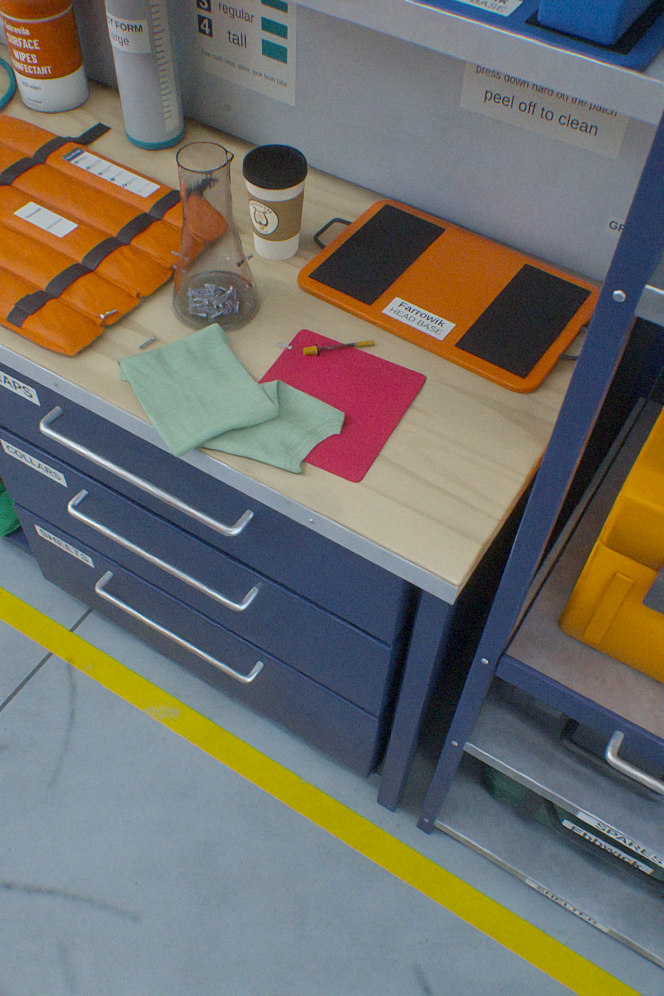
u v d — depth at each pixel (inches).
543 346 50.14
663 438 39.26
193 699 75.52
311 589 50.55
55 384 49.12
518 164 51.91
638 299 26.92
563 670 45.58
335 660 55.40
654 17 36.81
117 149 60.96
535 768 53.88
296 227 53.20
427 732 74.47
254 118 60.17
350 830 69.54
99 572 67.64
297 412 46.89
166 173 59.53
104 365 48.98
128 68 56.54
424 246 54.99
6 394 54.77
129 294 51.55
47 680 76.10
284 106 58.14
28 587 81.37
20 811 69.61
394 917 65.98
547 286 53.16
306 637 55.39
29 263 52.33
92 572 68.49
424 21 37.43
